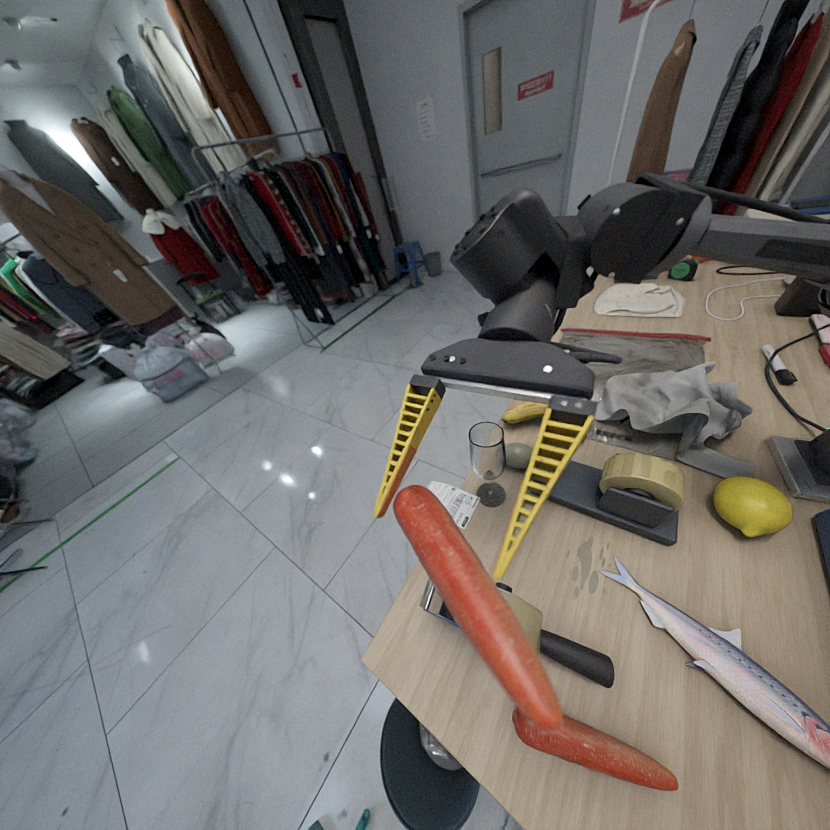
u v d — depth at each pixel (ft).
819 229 0.609
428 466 4.957
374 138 10.102
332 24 8.143
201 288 15.866
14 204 6.175
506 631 0.409
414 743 2.491
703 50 5.793
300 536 4.531
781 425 1.669
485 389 0.715
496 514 1.677
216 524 5.114
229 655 3.530
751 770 0.889
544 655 1.189
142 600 4.356
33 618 4.572
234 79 8.526
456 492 1.842
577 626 1.231
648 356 2.355
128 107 11.852
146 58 9.439
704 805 0.865
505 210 0.615
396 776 2.045
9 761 3.262
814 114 2.802
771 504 1.209
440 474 4.775
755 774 0.883
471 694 1.155
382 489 0.677
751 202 0.685
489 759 1.024
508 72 7.507
